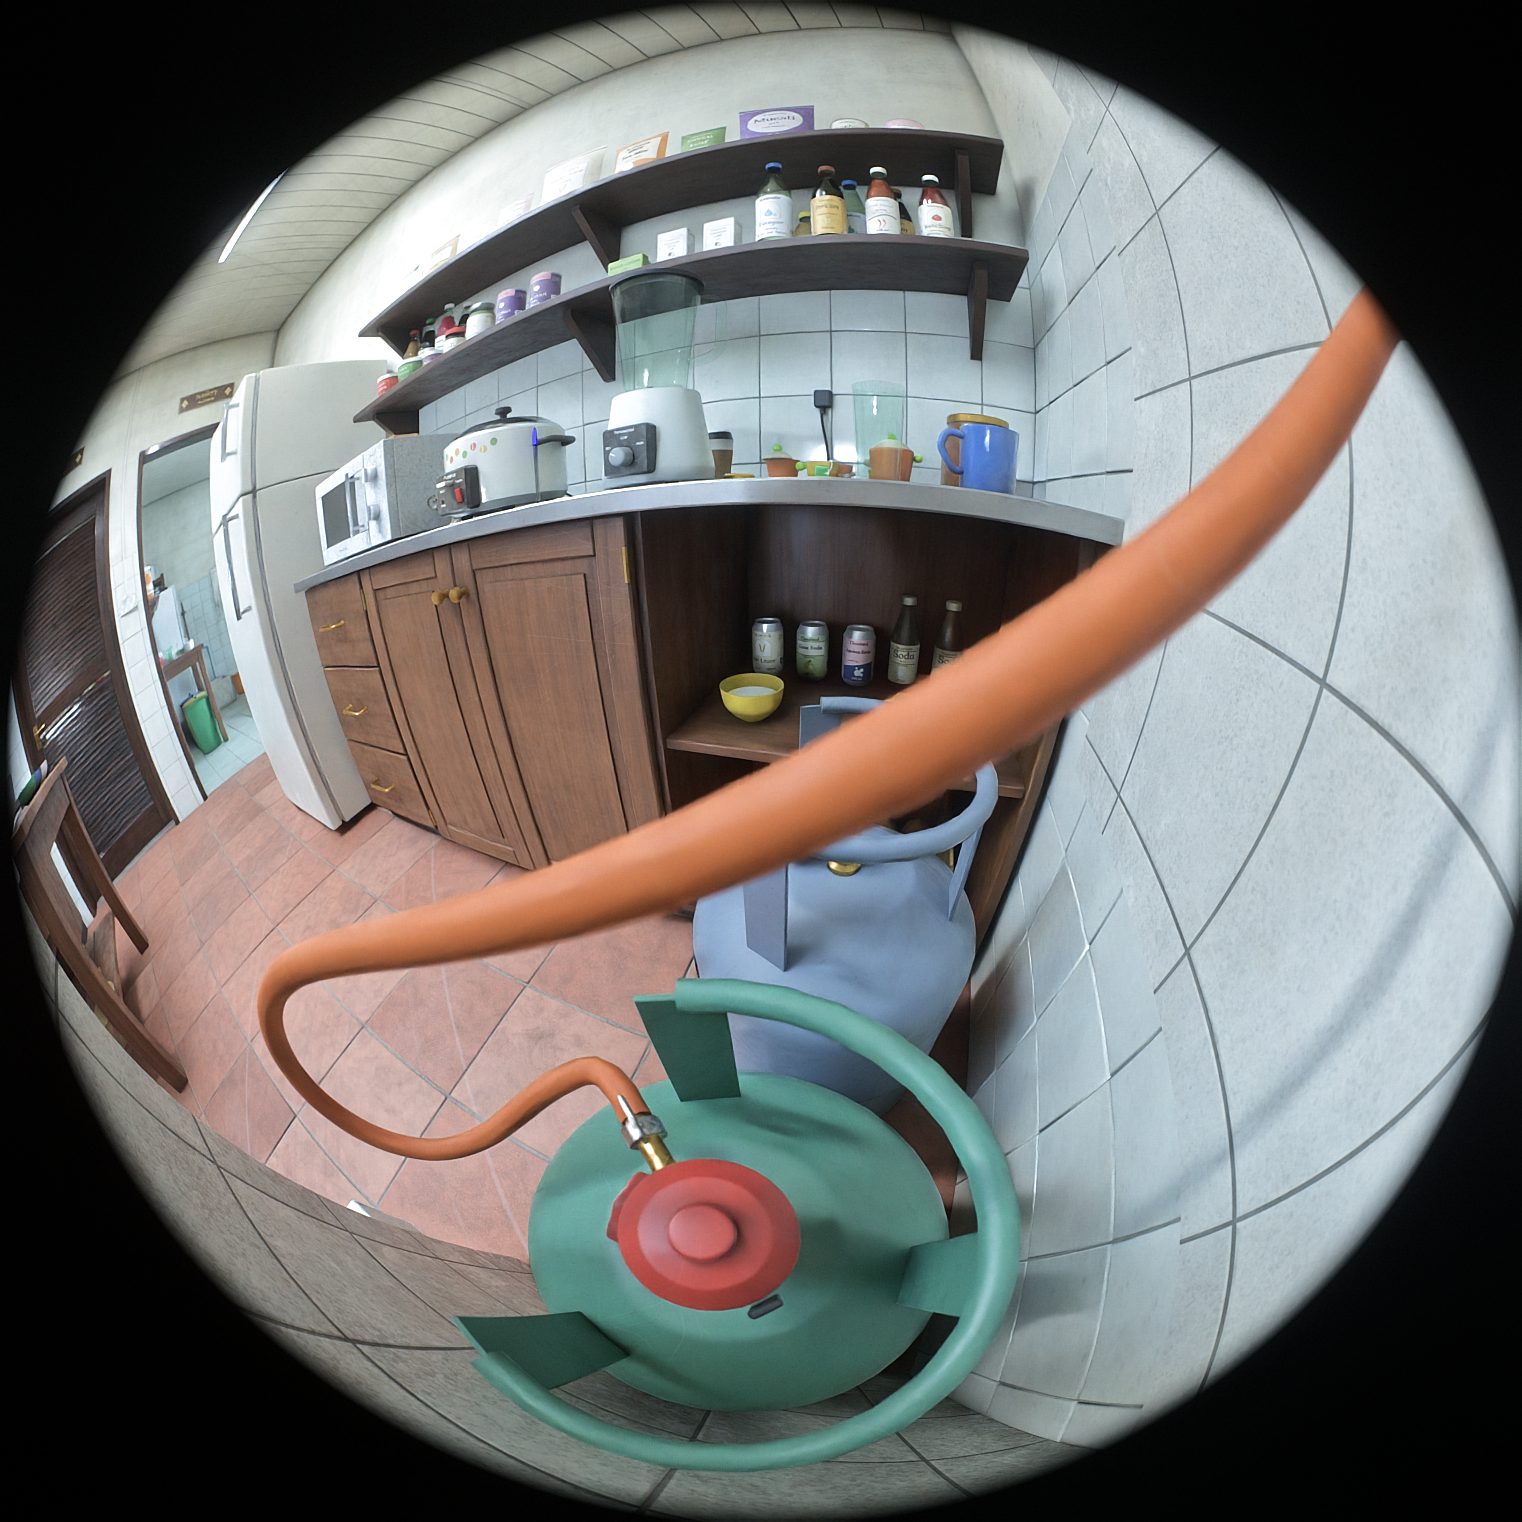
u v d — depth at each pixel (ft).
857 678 3.105
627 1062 2.385
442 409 3.158
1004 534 2.708
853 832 0.247
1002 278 1.539
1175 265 0.390
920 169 1.186
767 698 2.537
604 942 3.174
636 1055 2.431
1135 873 1.088
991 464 1.594
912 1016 1.237
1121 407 1.093
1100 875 1.347
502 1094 2.068
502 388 2.969
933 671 2.989
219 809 4.131
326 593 2.714
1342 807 0.350
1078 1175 0.792
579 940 3.173
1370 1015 0.172
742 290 2.146
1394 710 0.229
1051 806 1.987
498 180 1.488
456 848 3.969
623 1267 0.509
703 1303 0.332
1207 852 0.756
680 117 1.113
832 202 1.361
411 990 2.568
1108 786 1.373
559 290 2.042
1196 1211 0.312
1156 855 0.989
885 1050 0.588
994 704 0.206
